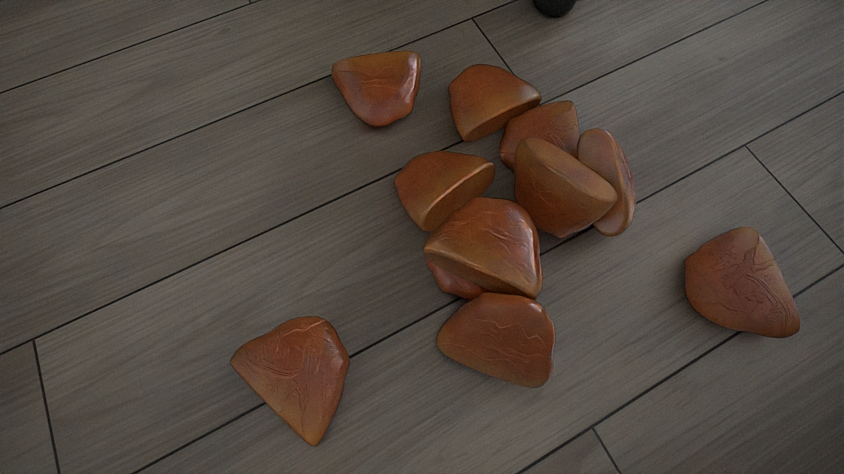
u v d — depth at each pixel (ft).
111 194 1.417
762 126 1.544
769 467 1.147
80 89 1.569
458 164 1.317
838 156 1.502
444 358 1.240
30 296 1.292
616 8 1.745
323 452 1.148
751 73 1.632
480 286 1.221
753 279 1.223
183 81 1.588
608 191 1.181
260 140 1.499
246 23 1.694
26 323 1.262
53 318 1.269
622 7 1.748
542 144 1.299
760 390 1.218
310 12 1.719
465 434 1.168
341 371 1.150
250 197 1.419
